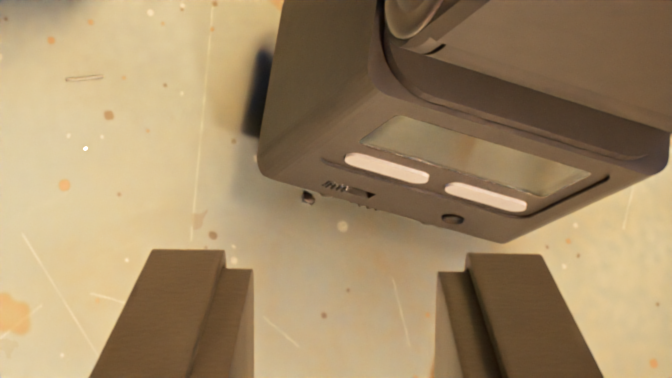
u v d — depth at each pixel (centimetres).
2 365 29.9
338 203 33.5
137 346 8.4
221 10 33.9
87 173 31.7
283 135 29.8
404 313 33.3
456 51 24.3
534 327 8.7
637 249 36.0
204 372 8.3
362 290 33.1
